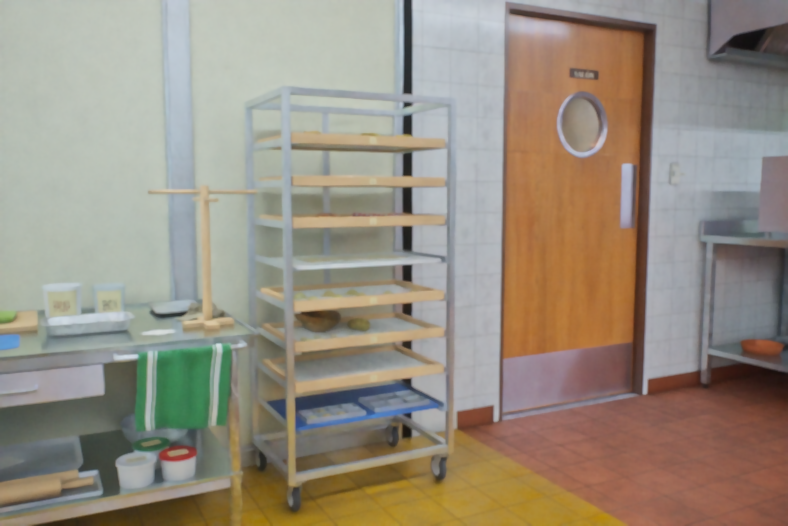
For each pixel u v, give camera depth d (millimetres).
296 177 2373
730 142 4095
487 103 3301
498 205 3382
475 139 3288
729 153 4100
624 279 3882
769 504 2566
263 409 2953
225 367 2029
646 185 3831
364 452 3082
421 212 3191
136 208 2649
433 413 3320
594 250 3762
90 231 2583
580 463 2955
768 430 3362
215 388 2026
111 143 2588
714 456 3032
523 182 3506
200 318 2271
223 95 2759
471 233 3326
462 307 3341
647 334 3926
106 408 2665
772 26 3591
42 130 2481
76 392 1917
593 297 3790
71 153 2530
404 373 2637
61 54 2487
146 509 2528
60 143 2511
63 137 2514
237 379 2184
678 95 3867
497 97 3323
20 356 1842
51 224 2522
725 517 2463
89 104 2543
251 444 2943
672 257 3961
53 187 2514
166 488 2108
